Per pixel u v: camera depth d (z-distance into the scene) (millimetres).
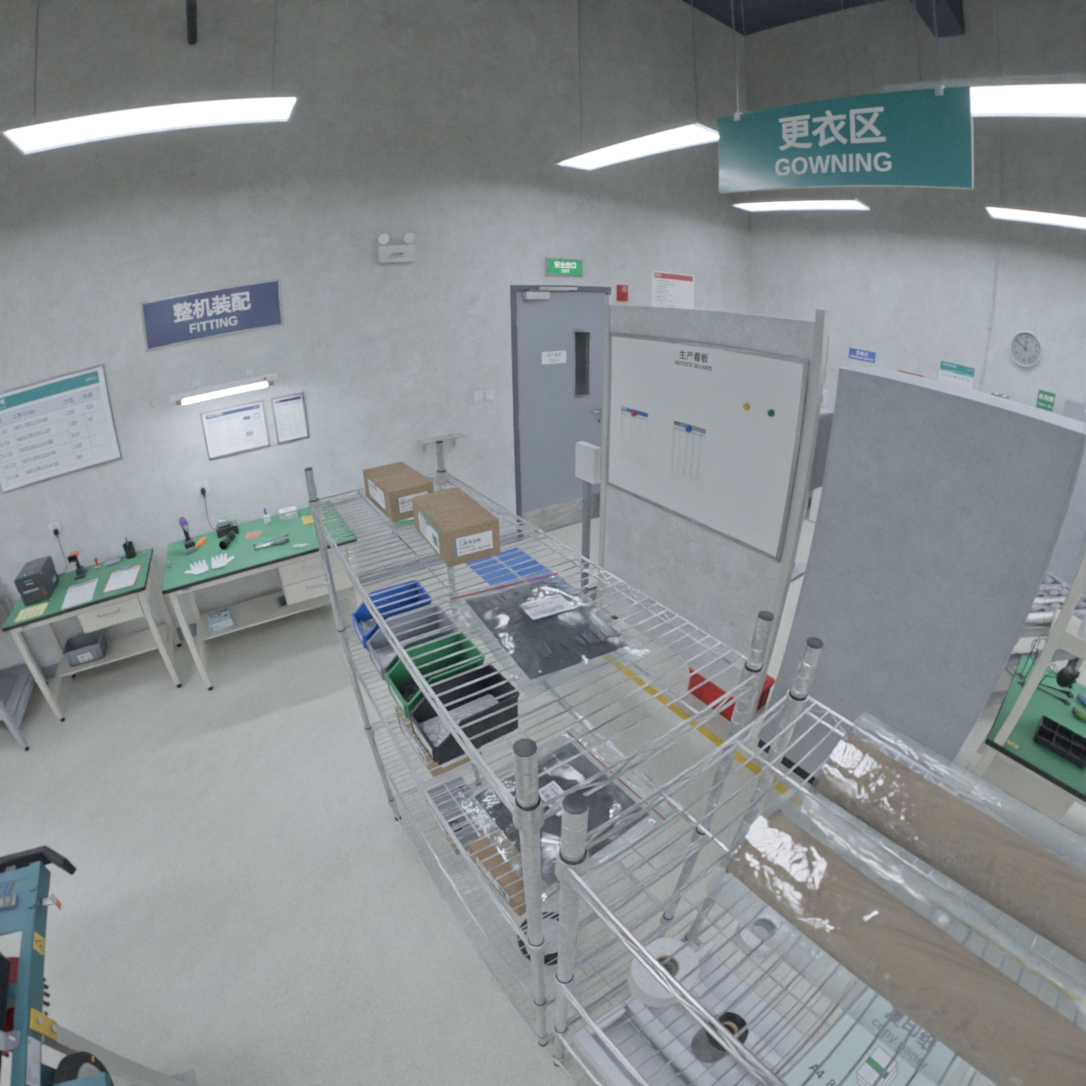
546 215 3643
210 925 1444
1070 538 2681
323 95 2427
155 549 2911
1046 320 2723
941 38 2394
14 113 1411
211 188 2327
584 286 4064
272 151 2431
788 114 1221
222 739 2400
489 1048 1170
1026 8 1733
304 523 3154
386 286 3222
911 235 3476
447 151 3036
